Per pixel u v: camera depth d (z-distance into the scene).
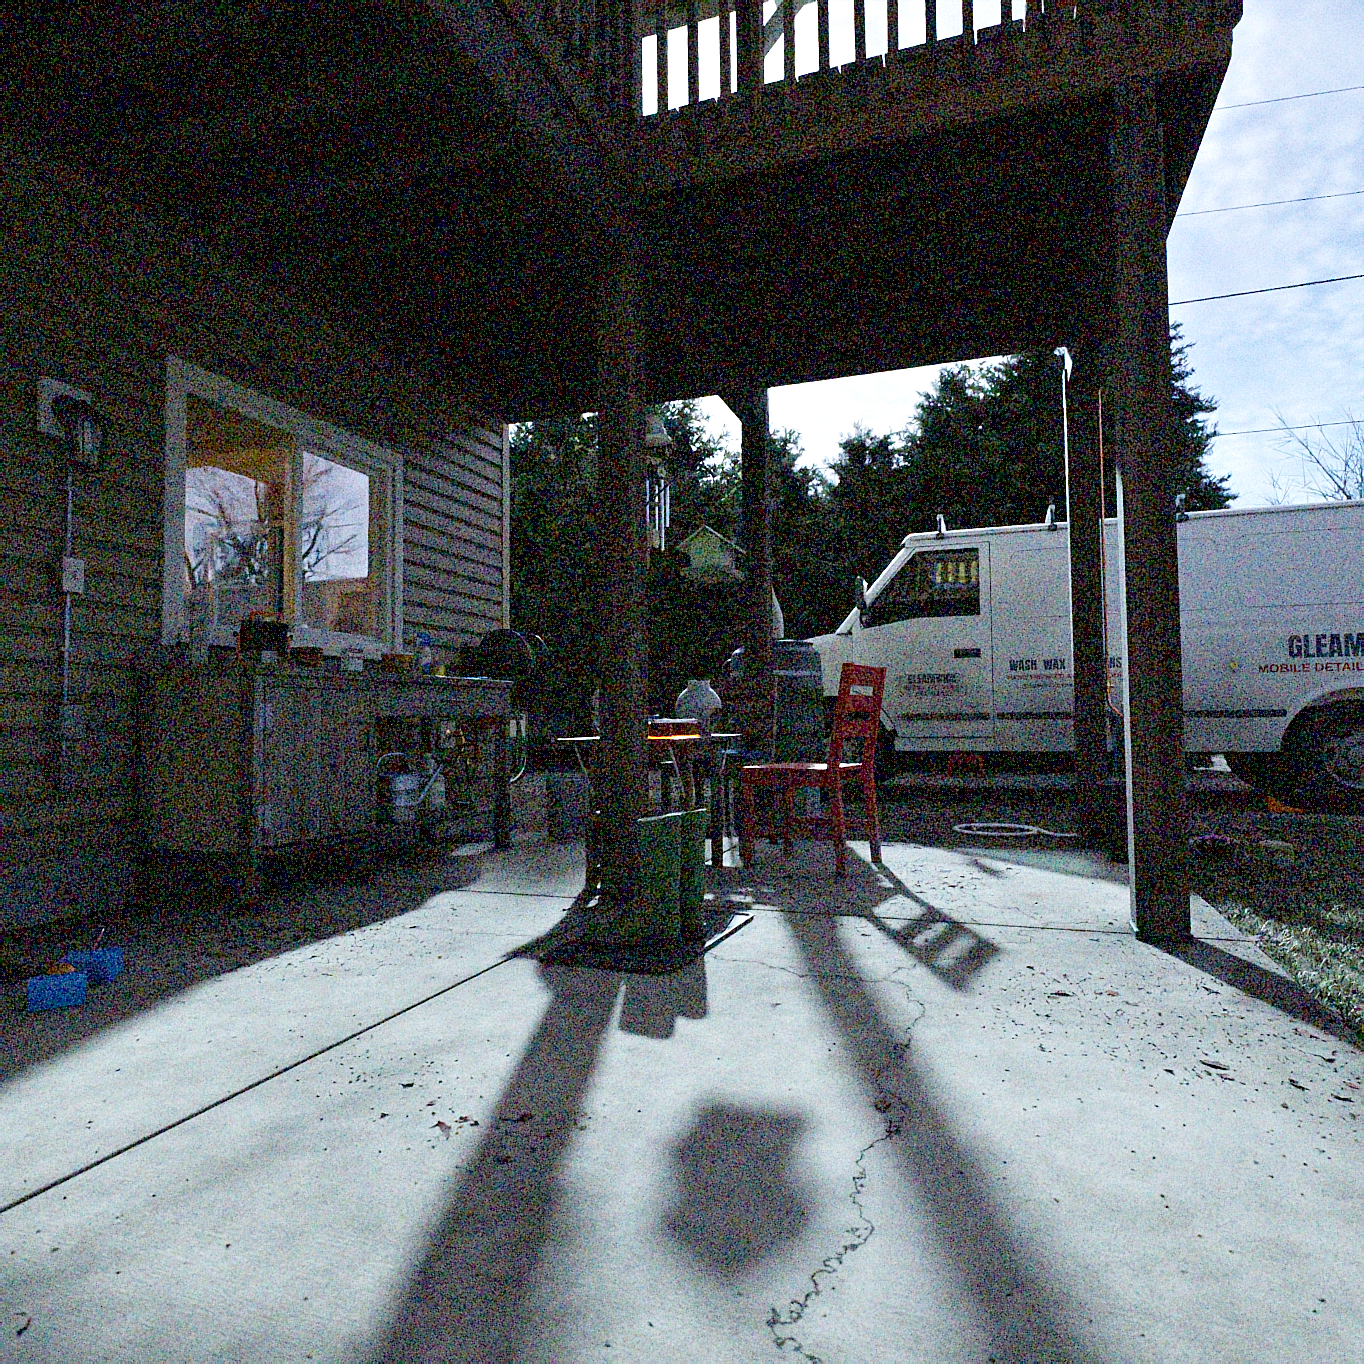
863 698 3.825
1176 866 2.532
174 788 3.126
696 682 3.997
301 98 3.058
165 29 2.748
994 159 3.160
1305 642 5.771
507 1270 1.045
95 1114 1.475
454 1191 1.221
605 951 2.464
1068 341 4.390
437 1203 1.191
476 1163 1.298
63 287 3.023
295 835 3.173
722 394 4.583
